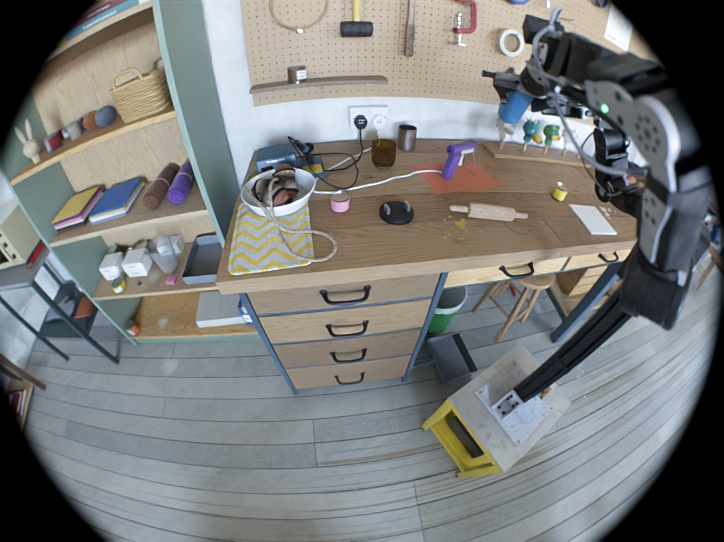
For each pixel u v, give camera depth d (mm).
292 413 1223
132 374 1282
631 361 1252
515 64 848
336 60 828
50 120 658
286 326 824
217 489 940
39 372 1155
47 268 1182
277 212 684
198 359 1388
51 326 1094
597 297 1079
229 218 1012
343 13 701
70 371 1218
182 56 549
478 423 756
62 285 1314
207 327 1415
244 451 1081
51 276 1229
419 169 908
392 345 1002
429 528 844
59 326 1102
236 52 762
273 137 1038
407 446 1113
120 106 558
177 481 932
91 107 707
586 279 1273
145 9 374
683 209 131
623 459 860
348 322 847
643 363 1223
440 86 929
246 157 1081
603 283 1025
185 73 586
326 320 824
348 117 1021
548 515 784
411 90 937
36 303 1398
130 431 1057
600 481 823
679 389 1017
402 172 895
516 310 1287
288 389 1305
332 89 908
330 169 908
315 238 682
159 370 1321
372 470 1043
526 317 1557
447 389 1293
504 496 899
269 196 652
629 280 238
